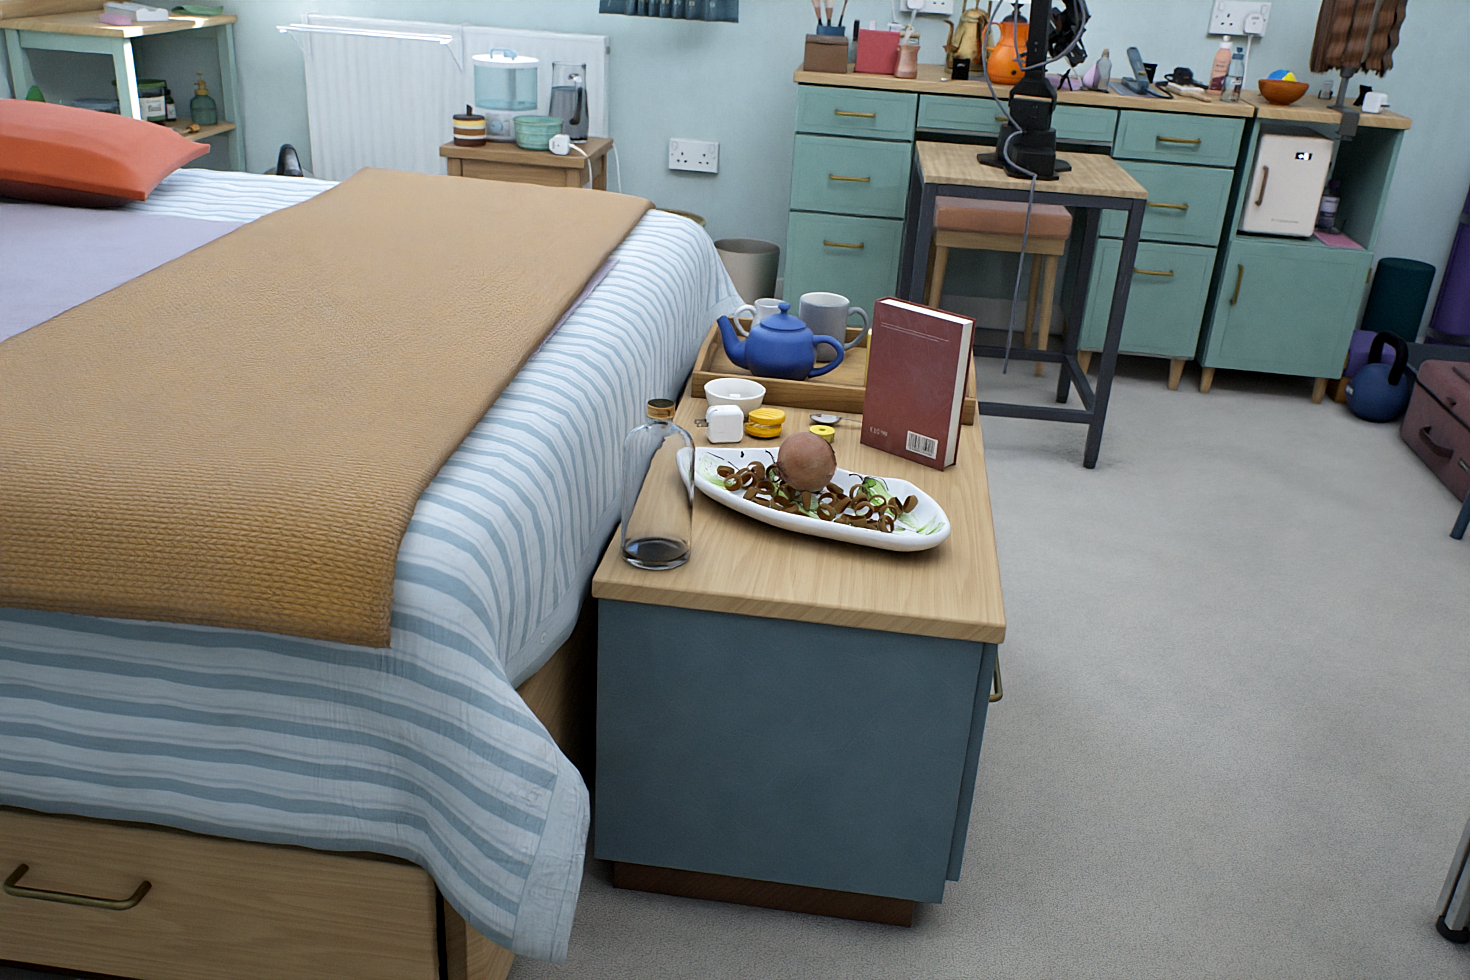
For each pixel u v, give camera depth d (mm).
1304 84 3209
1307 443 3176
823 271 3436
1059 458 2983
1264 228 3302
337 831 1189
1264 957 1543
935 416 1684
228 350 1399
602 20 3708
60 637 1152
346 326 1503
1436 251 3685
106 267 1734
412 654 1103
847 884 1511
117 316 1481
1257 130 3178
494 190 2298
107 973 1325
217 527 1070
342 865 1225
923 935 1542
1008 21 3196
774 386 1881
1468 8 3424
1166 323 3380
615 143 3847
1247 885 1660
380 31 3598
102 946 1310
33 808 1220
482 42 3675
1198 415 3316
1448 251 3681
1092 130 3207
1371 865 1712
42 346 1374
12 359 1333
